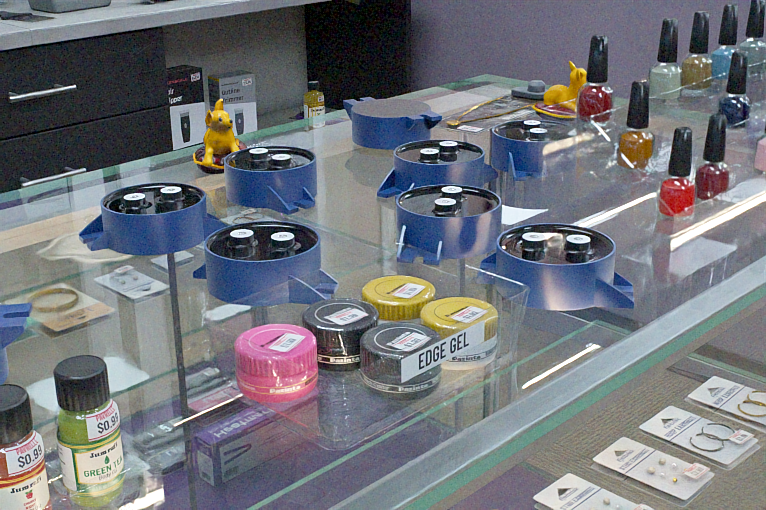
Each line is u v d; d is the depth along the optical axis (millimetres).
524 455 615
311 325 640
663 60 958
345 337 635
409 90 2823
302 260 750
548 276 727
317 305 668
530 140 1030
